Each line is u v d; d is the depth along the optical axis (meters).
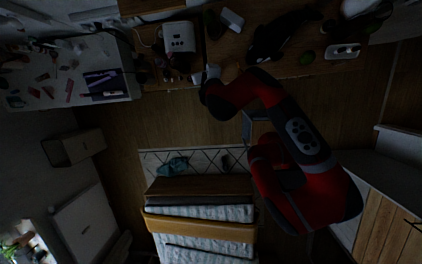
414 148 1.294
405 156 1.364
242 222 1.511
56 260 1.516
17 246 1.295
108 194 2.326
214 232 1.576
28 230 1.390
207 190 1.717
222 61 0.794
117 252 2.158
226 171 1.949
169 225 1.613
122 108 1.864
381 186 1.124
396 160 1.432
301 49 0.739
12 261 1.367
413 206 0.933
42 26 0.734
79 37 0.925
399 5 0.616
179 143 1.939
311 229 0.343
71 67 0.991
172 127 1.877
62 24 0.809
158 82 0.958
